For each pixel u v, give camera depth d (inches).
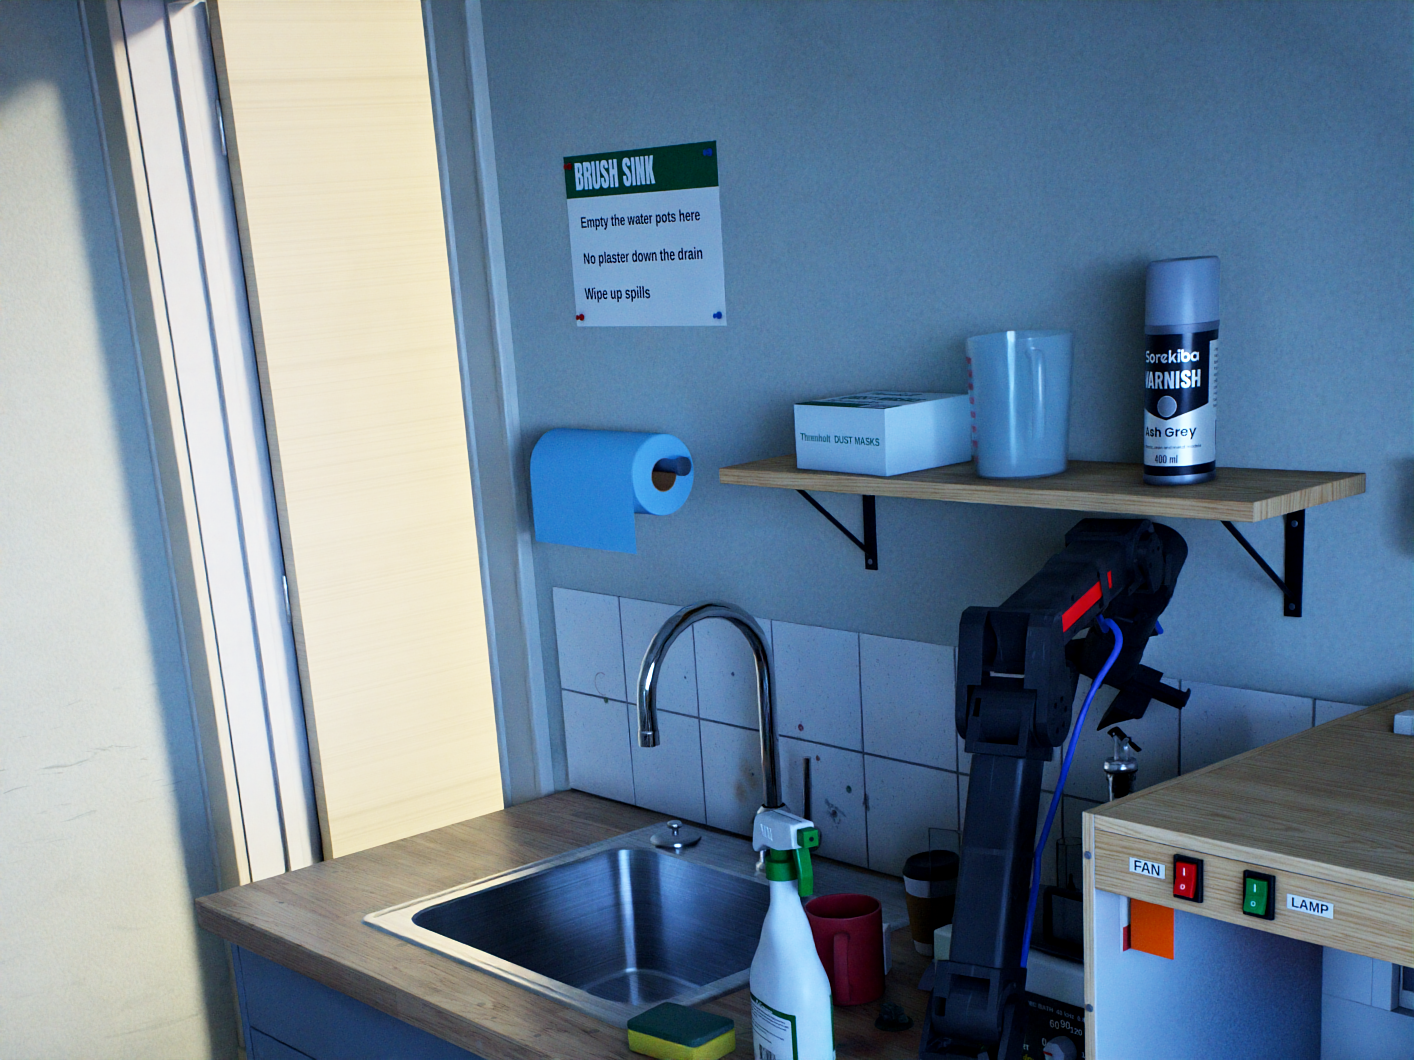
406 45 147.38
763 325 96.68
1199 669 82.30
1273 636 79.30
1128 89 78.48
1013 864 69.44
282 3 140.95
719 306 98.59
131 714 150.09
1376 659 76.19
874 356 91.69
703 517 103.42
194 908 156.38
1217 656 81.49
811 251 93.13
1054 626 68.34
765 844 74.65
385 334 150.53
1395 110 70.77
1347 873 56.26
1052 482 79.09
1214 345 74.58
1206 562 80.81
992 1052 70.70
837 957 81.64
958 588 91.19
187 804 154.33
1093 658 79.79
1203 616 81.54
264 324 144.32
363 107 146.12
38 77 137.70
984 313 86.31
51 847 148.15
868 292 91.05
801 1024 74.45
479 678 161.59
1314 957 71.89
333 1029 99.06
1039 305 84.02
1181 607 82.23
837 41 88.99
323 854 157.27
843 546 96.15
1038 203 82.87
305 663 151.85
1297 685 79.02
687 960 105.17
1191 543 81.13
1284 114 73.87
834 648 97.83
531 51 104.89
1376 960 70.64
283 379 146.02
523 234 109.07
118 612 147.98
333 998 98.24
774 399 97.32
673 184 99.01
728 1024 79.71
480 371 113.95
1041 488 77.88
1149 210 79.00
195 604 148.30
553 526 105.10
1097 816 62.54
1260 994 70.22
